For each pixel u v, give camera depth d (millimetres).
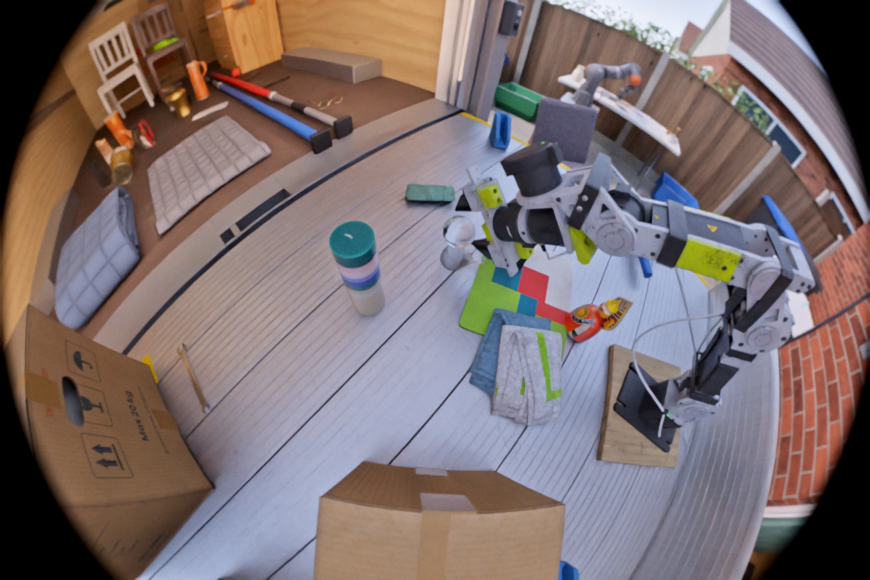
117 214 418
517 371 432
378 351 467
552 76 2691
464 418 422
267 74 1222
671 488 340
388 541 154
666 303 595
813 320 1014
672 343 532
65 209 435
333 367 441
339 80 1108
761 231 144
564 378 472
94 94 836
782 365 646
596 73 1660
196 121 896
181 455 271
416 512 171
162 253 503
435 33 827
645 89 1993
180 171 654
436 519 169
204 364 397
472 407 433
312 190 657
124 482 122
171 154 699
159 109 1078
